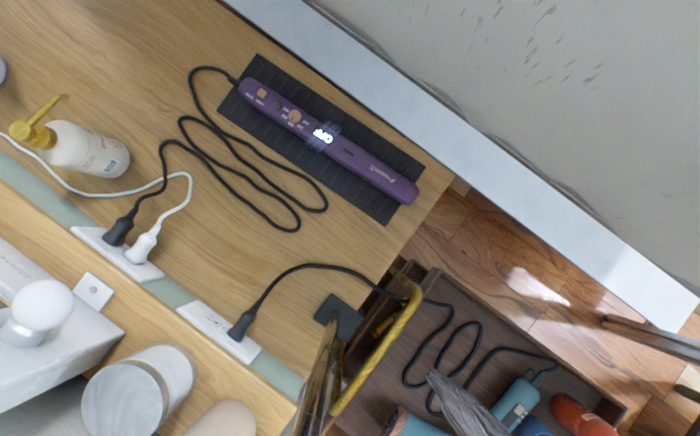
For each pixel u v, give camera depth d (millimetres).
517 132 537
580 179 532
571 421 590
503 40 391
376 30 556
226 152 590
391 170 552
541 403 660
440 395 304
